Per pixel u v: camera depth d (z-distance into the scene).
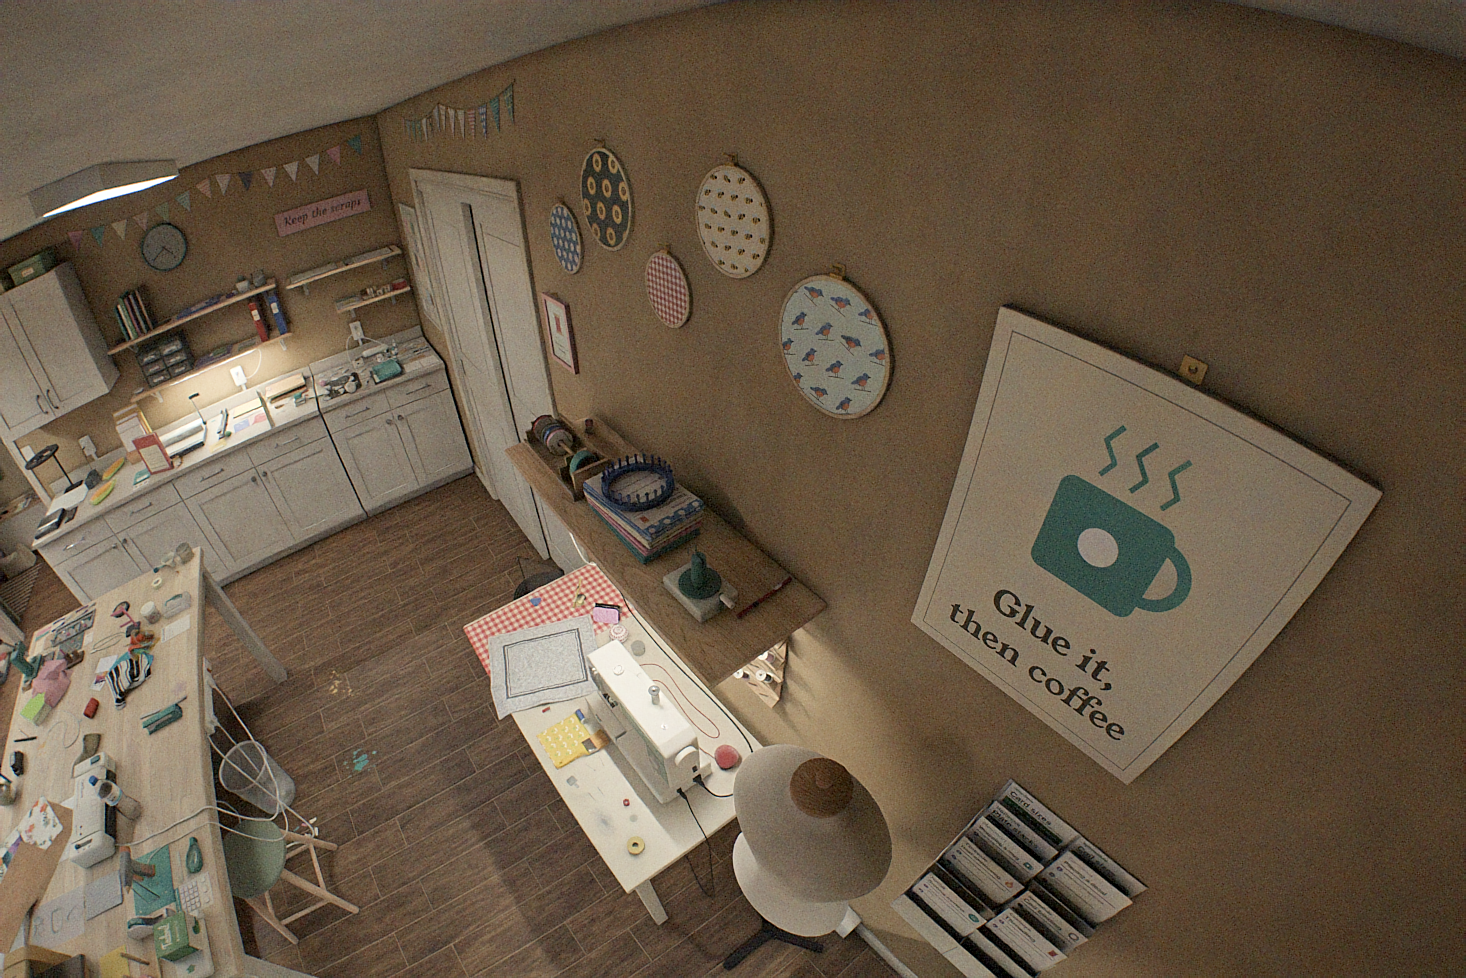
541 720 1.631
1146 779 0.603
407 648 2.681
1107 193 0.417
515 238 1.762
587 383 1.553
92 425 2.327
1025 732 0.763
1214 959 0.555
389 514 3.521
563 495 1.309
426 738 2.291
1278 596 0.397
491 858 1.894
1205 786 0.529
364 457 3.225
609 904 1.789
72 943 0.713
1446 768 0.276
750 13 0.616
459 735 2.317
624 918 1.750
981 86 0.458
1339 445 0.329
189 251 2.364
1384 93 0.200
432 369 3.235
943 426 0.689
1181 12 0.287
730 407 1.049
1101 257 0.449
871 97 0.557
